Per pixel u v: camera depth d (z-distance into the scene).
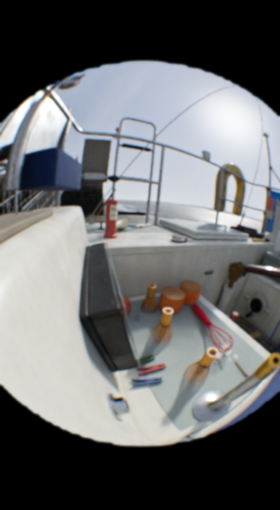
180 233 0.840
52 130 0.361
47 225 0.140
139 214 1.032
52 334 0.076
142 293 0.619
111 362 0.200
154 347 0.373
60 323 0.096
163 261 0.600
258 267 0.626
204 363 0.246
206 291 0.799
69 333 0.107
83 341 0.136
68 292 0.141
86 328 0.157
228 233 0.818
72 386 0.064
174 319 0.490
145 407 0.197
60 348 0.078
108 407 0.098
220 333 0.395
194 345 0.380
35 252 0.089
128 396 0.224
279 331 0.641
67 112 0.366
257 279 0.891
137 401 0.212
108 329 0.167
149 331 0.431
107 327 0.165
